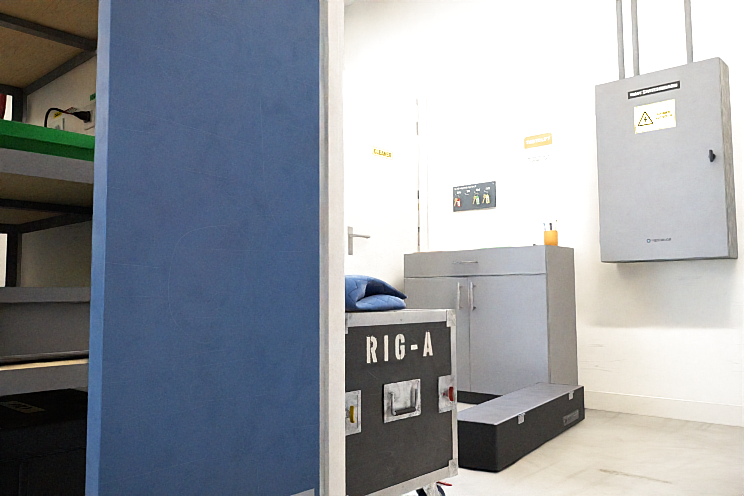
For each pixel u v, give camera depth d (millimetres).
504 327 3545
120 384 881
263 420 1061
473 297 3694
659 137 3206
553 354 3402
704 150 3060
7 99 2440
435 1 4471
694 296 3229
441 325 1792
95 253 893
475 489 2090
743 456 2490
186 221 973
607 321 3525
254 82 1087
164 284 939
